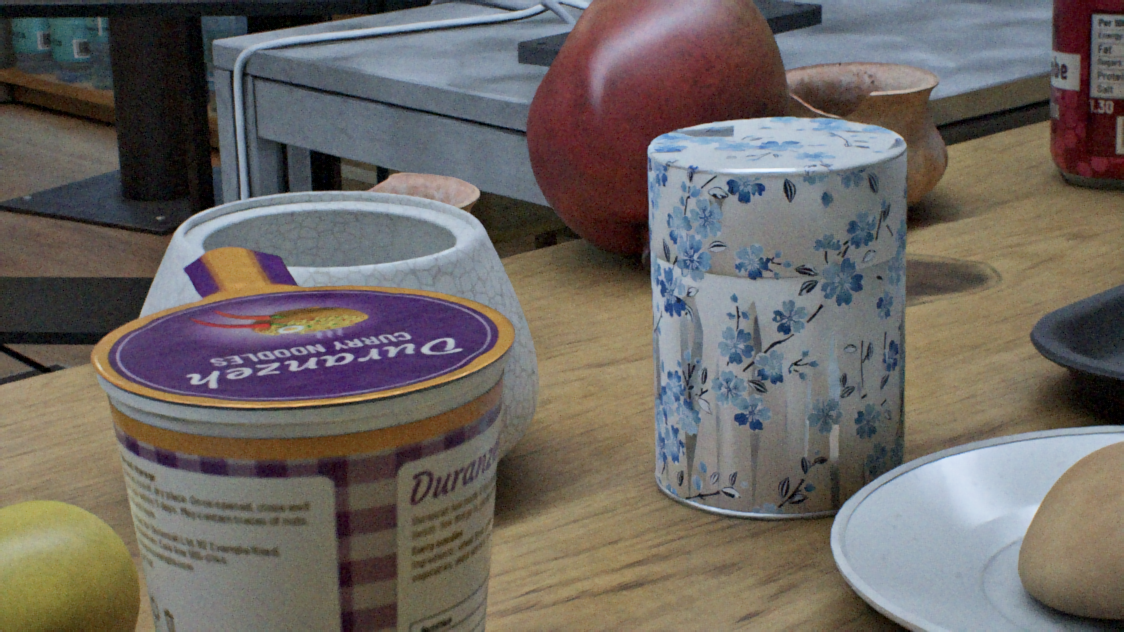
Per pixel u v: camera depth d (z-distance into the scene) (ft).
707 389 2.451
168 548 1.822
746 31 3.388
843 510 2.292
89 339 9.380
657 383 2.529
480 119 4.312
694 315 2.441
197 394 1.762
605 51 3.306
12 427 2.828
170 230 16.816
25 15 9.054
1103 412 2.748
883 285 2.438
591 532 2.448
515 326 2.533
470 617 1.884
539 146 3.382
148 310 2.517
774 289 2.396
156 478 1.801
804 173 2.364
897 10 4.987
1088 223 3.560
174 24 17.368
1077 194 3.730
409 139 4.493
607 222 3.357
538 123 3.378
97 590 2.004
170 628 1.861
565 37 4.617
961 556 2.282
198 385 1.783
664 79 3.284
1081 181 3.773
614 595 2.292
